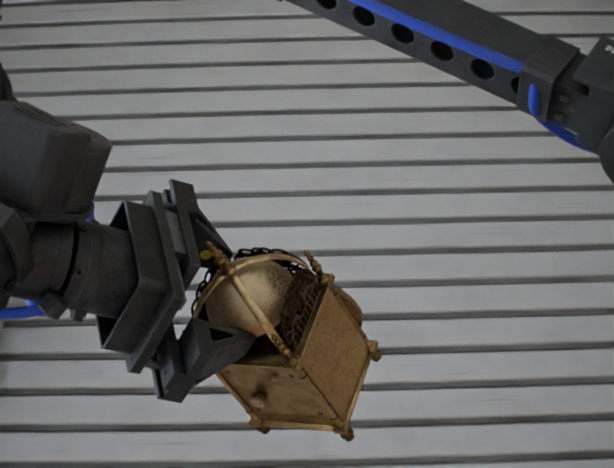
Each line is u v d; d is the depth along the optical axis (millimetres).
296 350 858
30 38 1548
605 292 1291
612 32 1538
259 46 1529
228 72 1502
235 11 1570
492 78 801
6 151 764
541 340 1256
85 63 1517
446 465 1171
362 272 1313
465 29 798
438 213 1361
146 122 1453
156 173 1403
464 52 798
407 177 1393
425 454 1179
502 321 1271
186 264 837
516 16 1556
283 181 1393
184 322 1289
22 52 1532
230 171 1403
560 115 789
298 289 859
